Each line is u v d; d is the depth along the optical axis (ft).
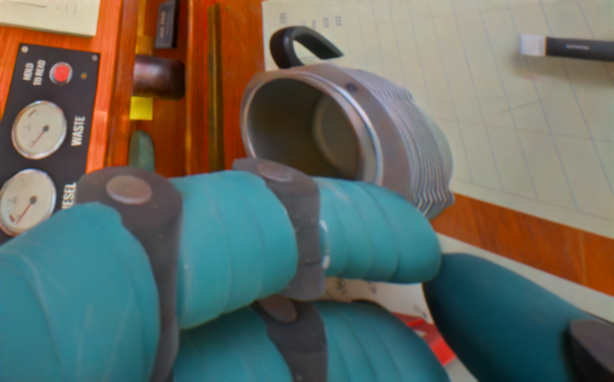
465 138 0.555
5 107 0.794
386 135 0.456
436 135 0.561
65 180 0.787
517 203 0.486
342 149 0.705
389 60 0.694
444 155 0.548
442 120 0.589
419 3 0.665
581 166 0.441
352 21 0.791
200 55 1.366
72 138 0.825
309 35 0.701
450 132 0.575
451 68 0.594
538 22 0.506
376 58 0.720
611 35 0.441
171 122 1.506
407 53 0.665
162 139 1.550
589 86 0.449
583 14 0.467
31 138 0.789
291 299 0.165
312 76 0.582
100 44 0.950
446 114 0.586
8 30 0.868
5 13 0.790
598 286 0.410
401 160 0.433
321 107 0.771
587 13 0.464
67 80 0.864
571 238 0.436
